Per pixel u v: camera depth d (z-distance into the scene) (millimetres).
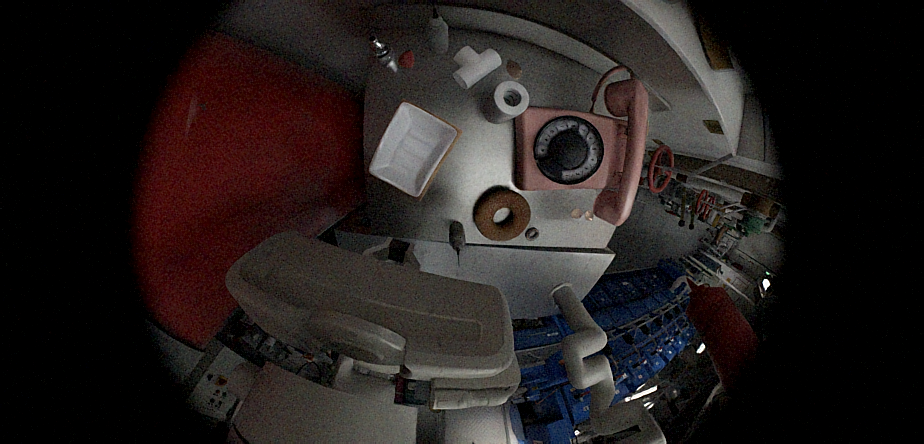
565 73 174
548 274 569
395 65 170
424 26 139
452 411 1477
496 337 85
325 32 112
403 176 229
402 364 75
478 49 163
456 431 1204
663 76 87
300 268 76
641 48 70
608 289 1518
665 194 459
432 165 206
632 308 1131
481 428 1248
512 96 159
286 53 121
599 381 276
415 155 220
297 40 103
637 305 1155
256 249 63
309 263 82
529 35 135
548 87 190
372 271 101
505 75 184
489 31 143
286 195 127
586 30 92
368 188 263
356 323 56
